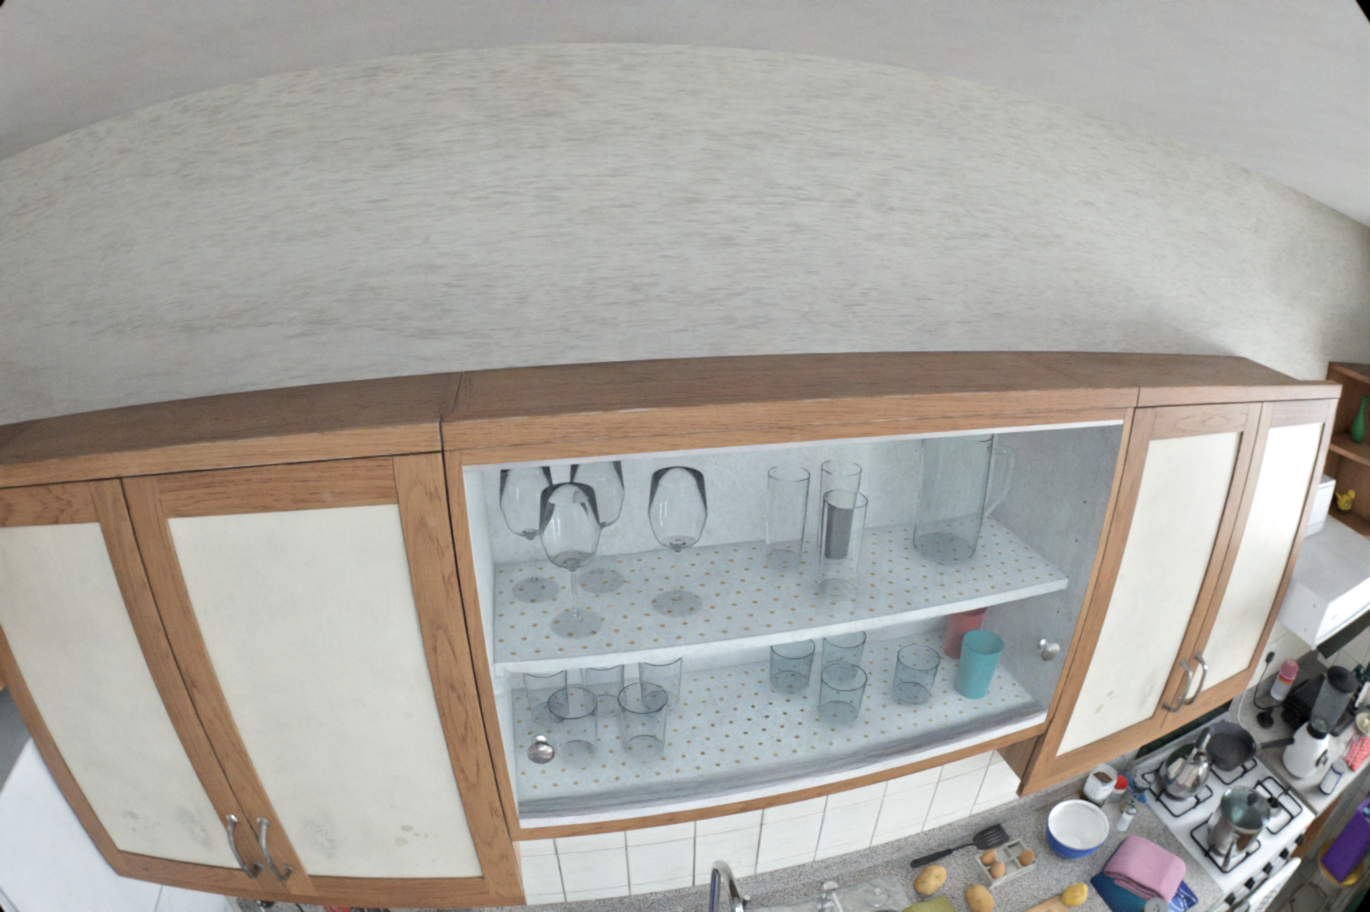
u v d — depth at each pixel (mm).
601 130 930
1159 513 985
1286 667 1877
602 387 916
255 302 899
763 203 1013
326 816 848
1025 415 846
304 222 879
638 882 1463
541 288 990
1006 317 1161
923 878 1495
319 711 788
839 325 1102
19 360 804
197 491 659
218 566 699
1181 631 1122
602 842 1389
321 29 613
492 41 822
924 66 936
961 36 705
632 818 945
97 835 779
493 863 925
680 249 1012
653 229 994
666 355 1062
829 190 1025
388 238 917
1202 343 1296
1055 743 1116
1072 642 1022
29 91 435
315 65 792
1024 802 1670
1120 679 1113
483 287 972
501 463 729
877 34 763
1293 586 1193
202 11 436
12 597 634
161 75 604
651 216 987
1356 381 1512
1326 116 511
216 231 848
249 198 846
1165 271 1208
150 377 888
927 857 1587
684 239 1008
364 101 841
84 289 809
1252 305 1303
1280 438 1026
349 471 694
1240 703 1888
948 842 1644
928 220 1072
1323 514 1372
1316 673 1974
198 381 913
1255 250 1254
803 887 1551
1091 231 1141
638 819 948
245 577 711
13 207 716
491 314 987
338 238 900
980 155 1050
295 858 859
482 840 904
